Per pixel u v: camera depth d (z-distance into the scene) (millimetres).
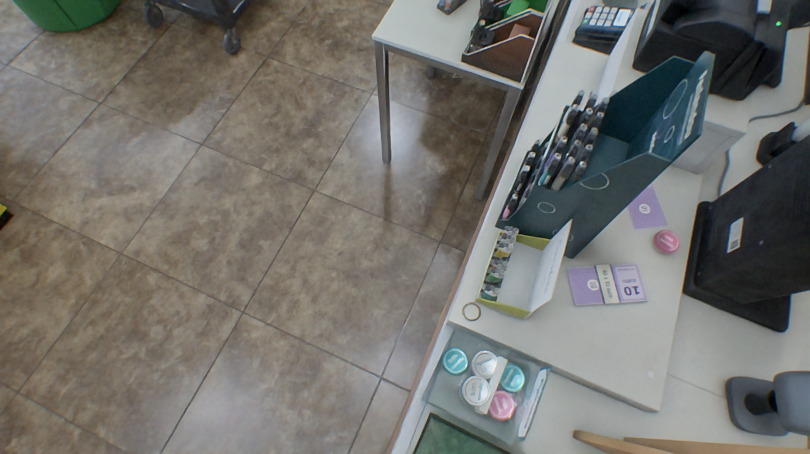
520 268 777
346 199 2024
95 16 2441
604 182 575
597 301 750
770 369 743
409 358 1736
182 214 1991
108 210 1999
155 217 1985
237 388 1688
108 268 1885
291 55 2384
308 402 1668
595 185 588
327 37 2438
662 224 815
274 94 2274
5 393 1678
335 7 2535
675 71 575
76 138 2161
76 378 1701
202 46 2411
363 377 1706
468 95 2272
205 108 2237
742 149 926
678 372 741
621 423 709
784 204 619
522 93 2143
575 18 1083
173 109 2234
